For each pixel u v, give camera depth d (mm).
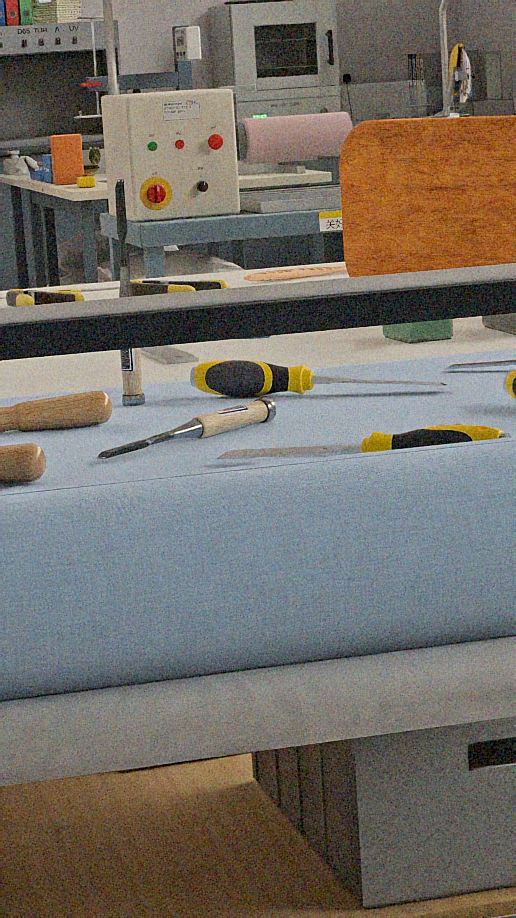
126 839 2803
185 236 5771
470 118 2962
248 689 1377
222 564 1374
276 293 1823
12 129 11066
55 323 1774
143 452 2052
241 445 2056
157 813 2893
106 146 6068
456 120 2980
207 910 2552
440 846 2529
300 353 2668
